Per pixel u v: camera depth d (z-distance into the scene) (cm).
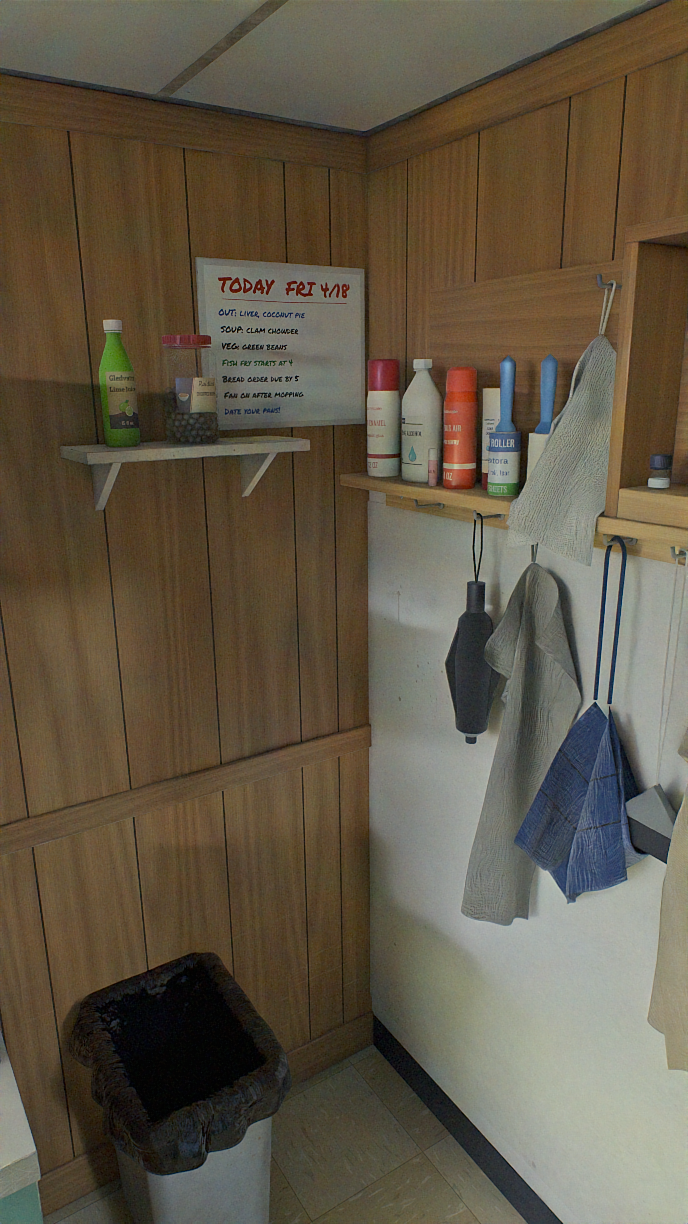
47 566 148.8
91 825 163.5
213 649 171.0
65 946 168.0
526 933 160.4
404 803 190.5
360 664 193.2
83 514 150.2
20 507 143.9
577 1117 156.2
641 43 109.4
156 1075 180.0
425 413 147.8
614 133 116.4
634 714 129.1
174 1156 141.7
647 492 106.7
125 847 170.4
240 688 176.8
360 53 121.5
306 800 193.6
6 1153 94.0
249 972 196.0
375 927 211.8
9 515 143.2
